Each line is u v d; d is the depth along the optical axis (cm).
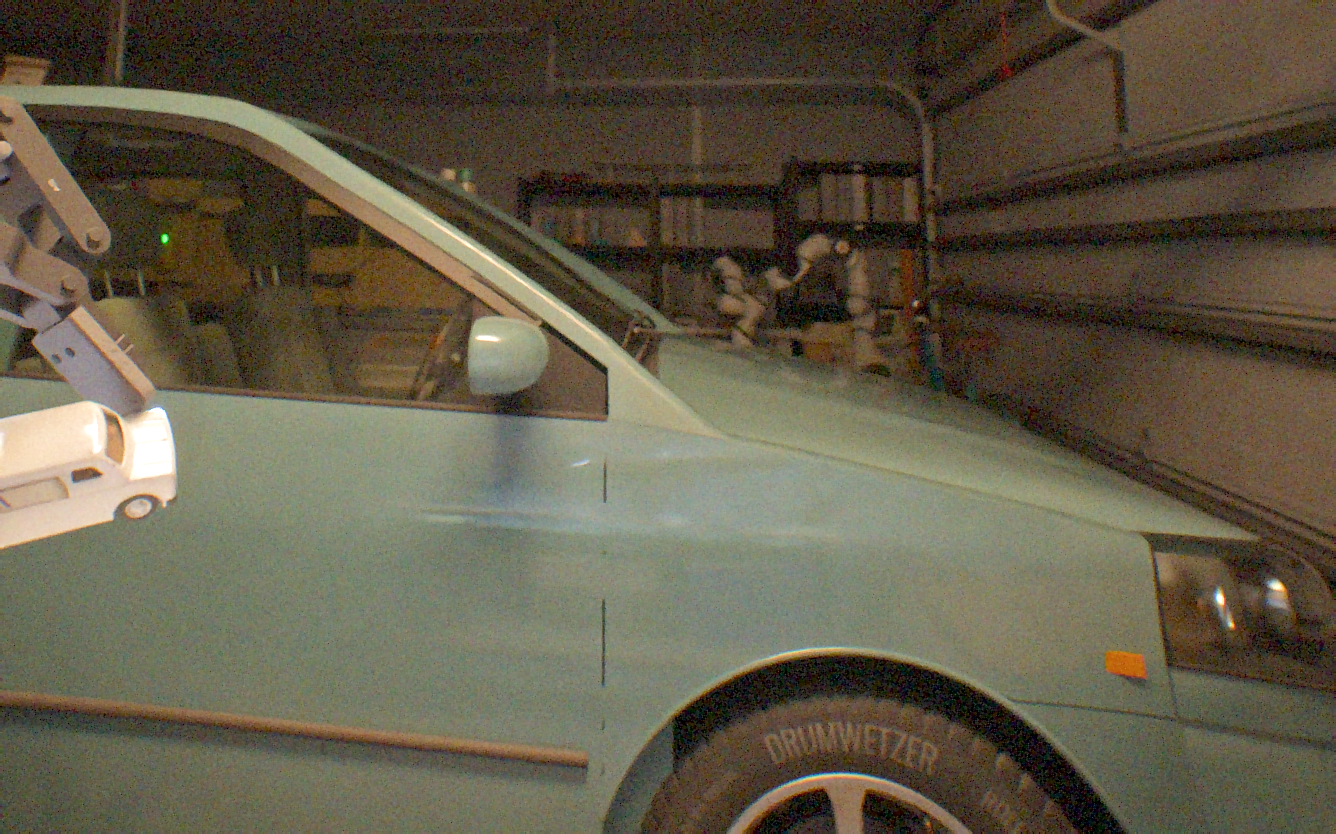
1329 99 239.5
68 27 703.5
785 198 606.6
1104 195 360.8
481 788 127.0
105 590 138.4
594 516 129.4
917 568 122.9
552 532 129.6
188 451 140.7
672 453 130.6
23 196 30.5
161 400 144.1
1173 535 127.6
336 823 129.7
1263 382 267.5
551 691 127.0
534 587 129.0
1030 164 430.7
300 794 130.8
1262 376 267.8
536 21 650.7
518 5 610.1
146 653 136.2
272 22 672.2
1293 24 253.9
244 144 163.2
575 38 693.6
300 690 132.2
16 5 642.3
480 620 129.6
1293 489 257.7
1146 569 121.9
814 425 143.9
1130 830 118.2
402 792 128.6
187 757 133.7
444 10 627.0
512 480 132.6
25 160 30.1
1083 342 378.9
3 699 137.6
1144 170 321.8
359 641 131.8
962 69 551.5
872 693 124.2
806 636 123.4
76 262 30.4
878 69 656.1
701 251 610.7
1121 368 347.1
